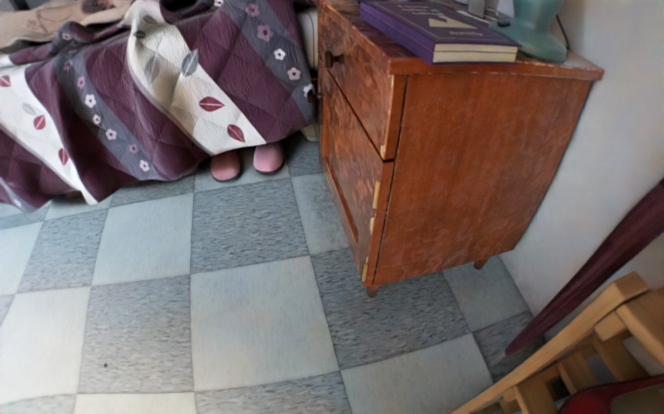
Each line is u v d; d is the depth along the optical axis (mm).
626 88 385
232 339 686
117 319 700
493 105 417
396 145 434
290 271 814
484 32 349
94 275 786
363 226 596
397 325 708
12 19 795
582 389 312
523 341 527
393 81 369
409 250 606
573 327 246
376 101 430
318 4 574
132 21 749
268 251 857
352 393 603
